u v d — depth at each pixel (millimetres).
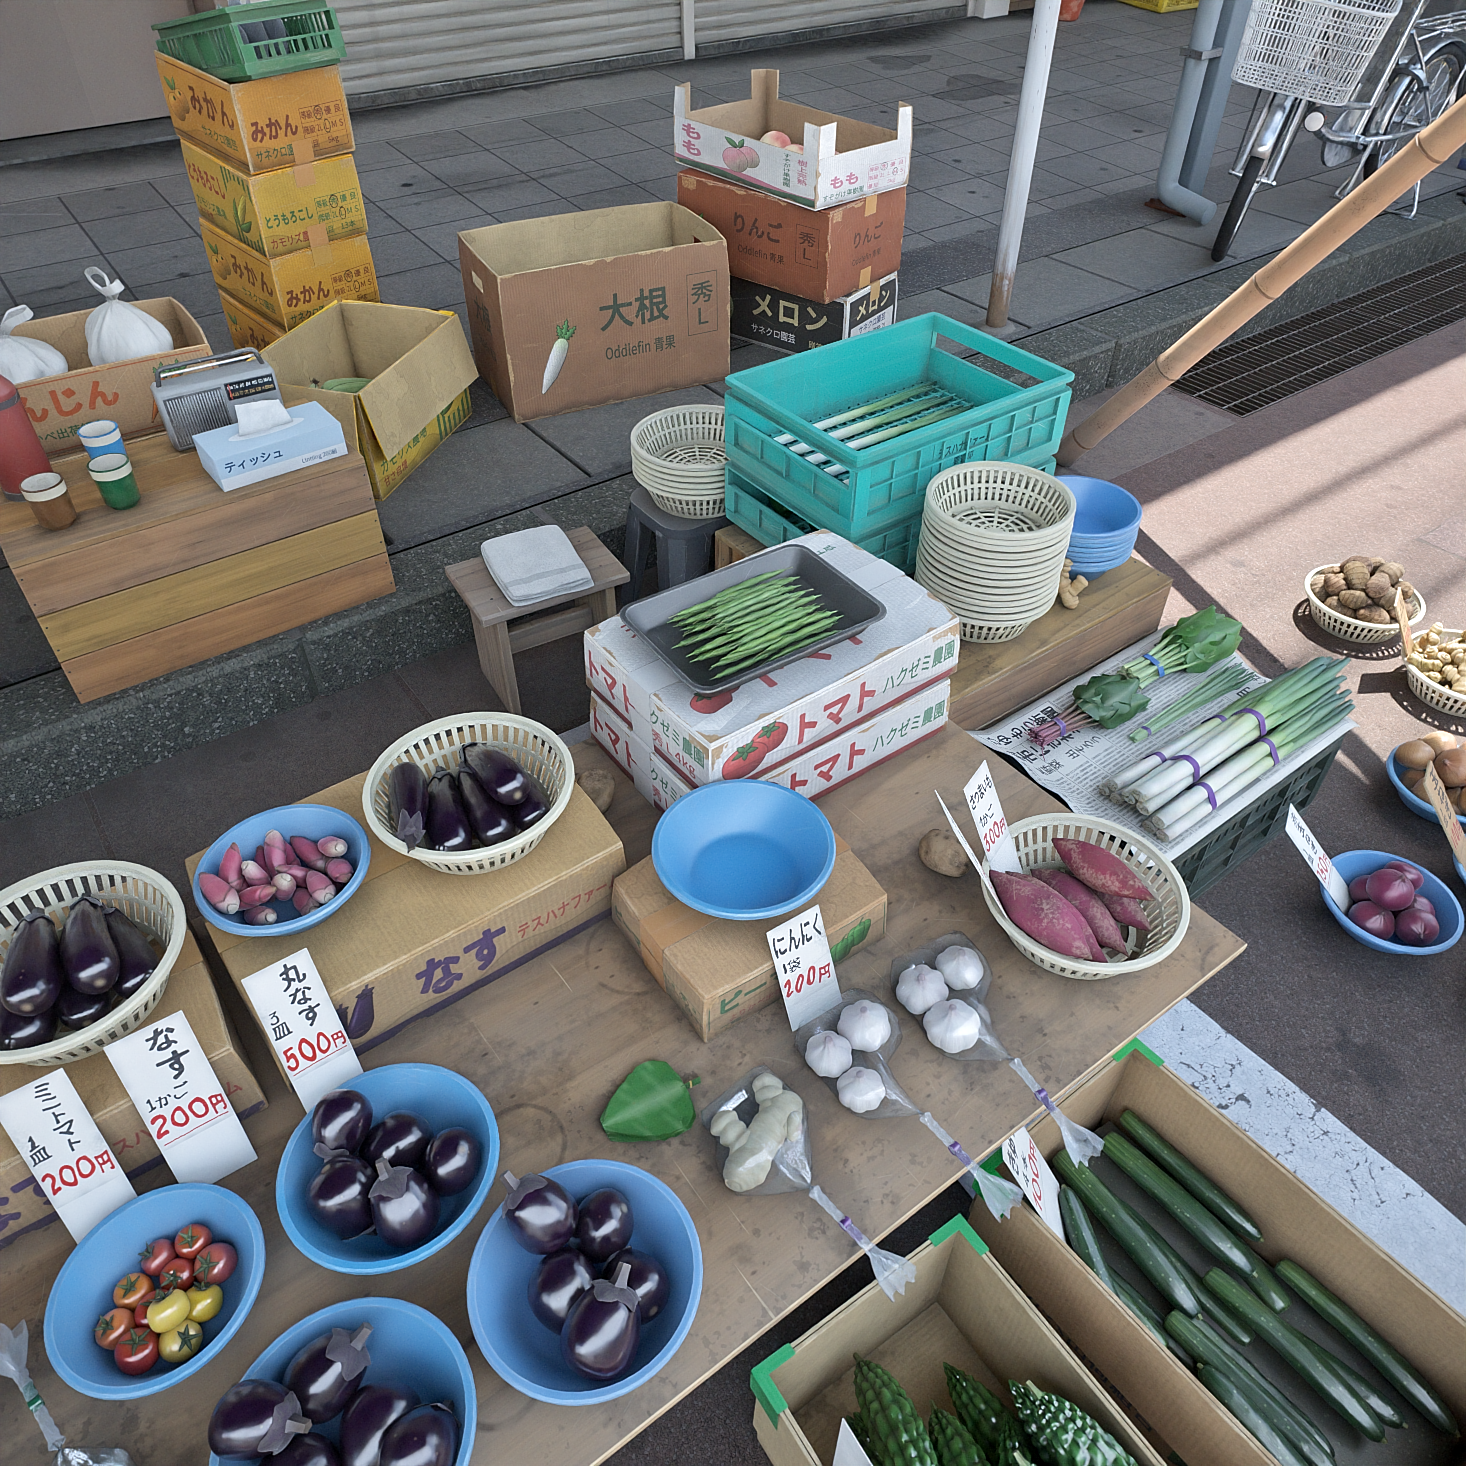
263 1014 1080
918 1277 1228
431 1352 940
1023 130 2863
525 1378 908
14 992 1004
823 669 1382
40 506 1795
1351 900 1800
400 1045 1207
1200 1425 1105
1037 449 2011
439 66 4723
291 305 2703
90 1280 991
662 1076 1165
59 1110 997
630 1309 920
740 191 2832
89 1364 937
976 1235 1200
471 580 2059
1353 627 2298
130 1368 937
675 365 2870
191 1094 1058
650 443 2241
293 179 2543
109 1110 1024
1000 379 2099
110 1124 1032
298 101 2466
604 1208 1000
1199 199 3864
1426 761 1938
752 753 1334
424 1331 941
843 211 2725
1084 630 1887
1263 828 1841
